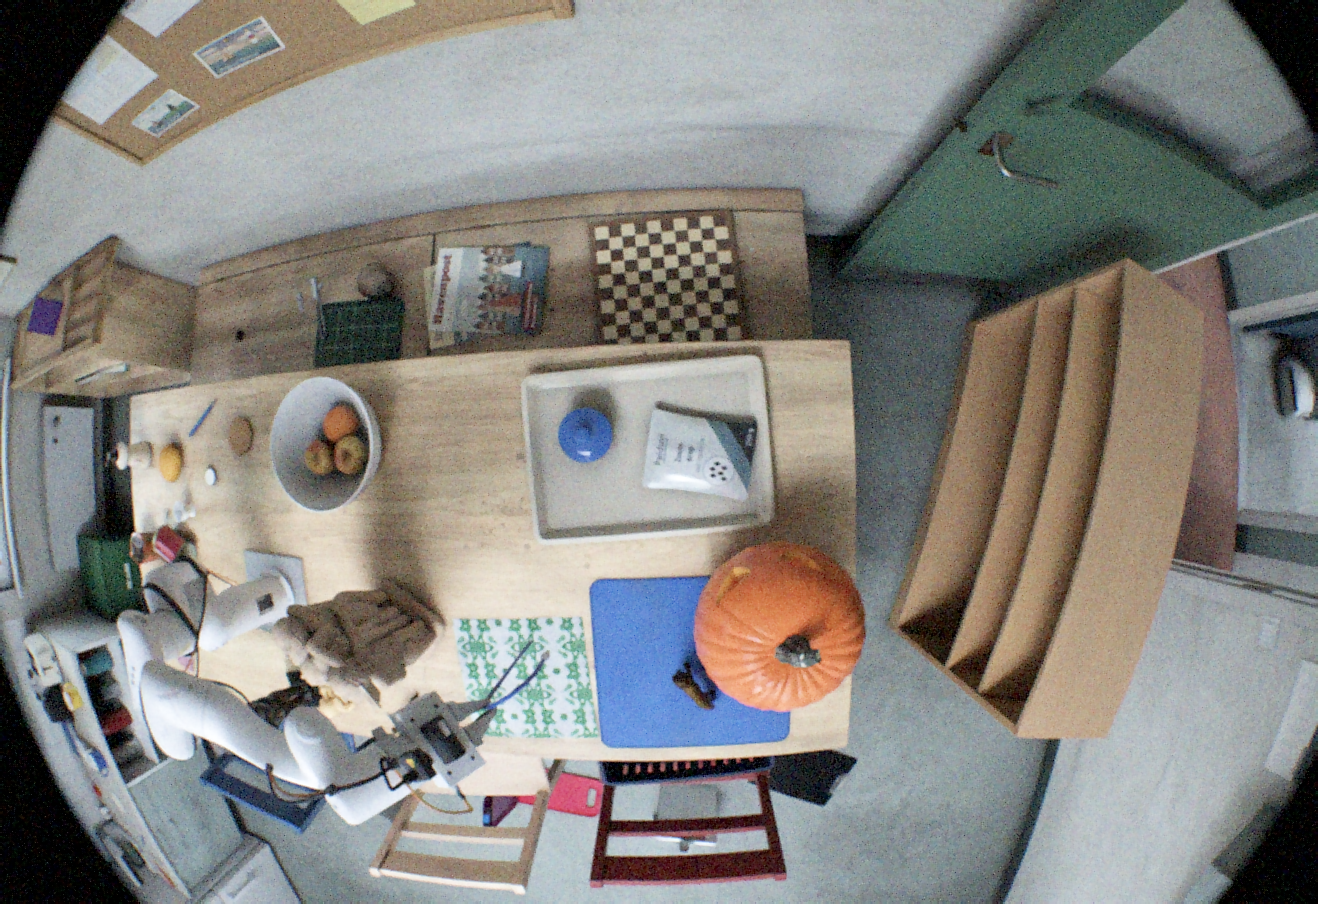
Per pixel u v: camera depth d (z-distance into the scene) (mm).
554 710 1127
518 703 1127
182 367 1553
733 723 1124
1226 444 1878
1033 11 574
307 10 511
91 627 1311
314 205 1235
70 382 1480
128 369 1525
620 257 1412
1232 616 970
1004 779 1878
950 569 1792
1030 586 1193
